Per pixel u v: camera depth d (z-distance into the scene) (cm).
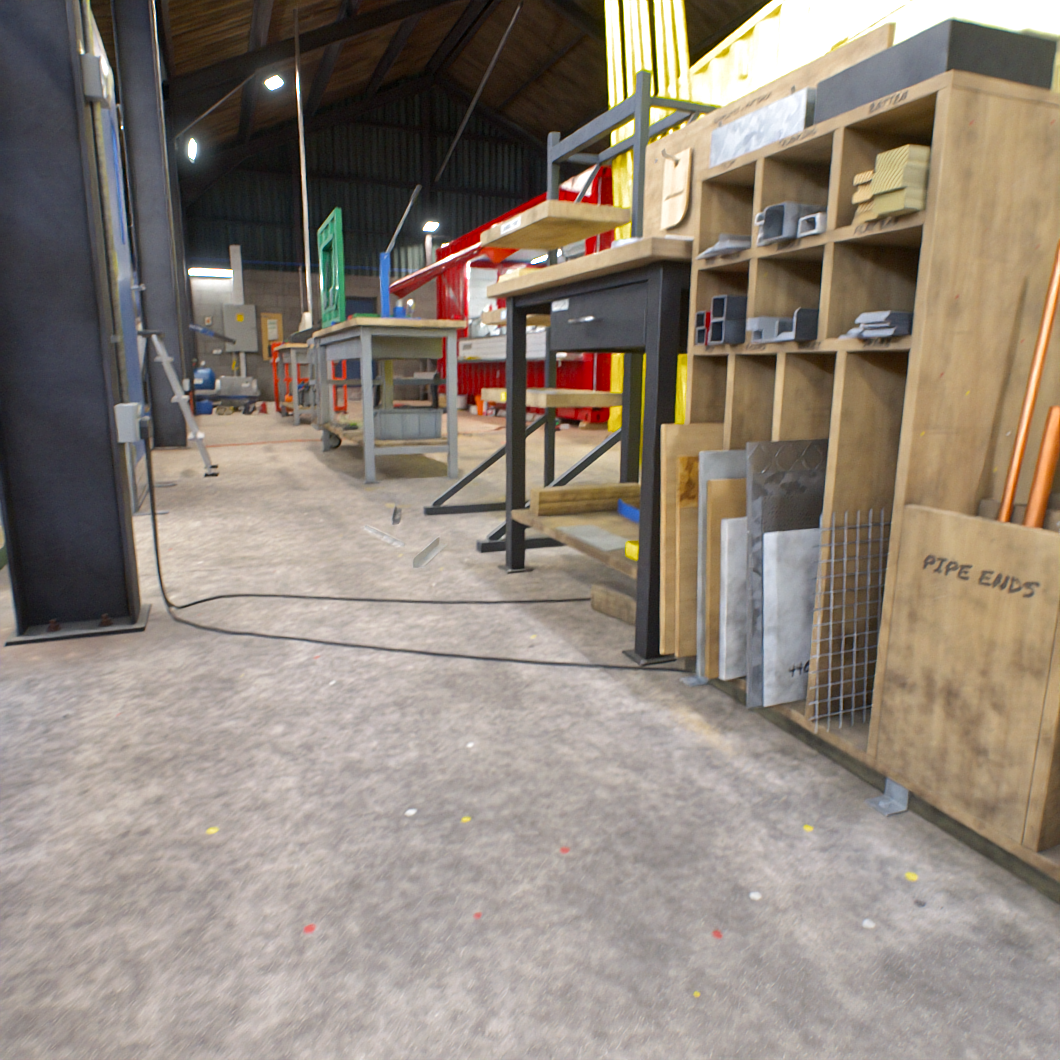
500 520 322.9
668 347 153.6
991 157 98.0
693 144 217.1
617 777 119.3
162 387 592.4
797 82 178.4
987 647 94.1
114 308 176.8
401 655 169.6
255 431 773.0
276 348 954.4
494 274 1353.3
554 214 255.6
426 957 82.5
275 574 235.8
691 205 220.1
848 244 113.4
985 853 99.7
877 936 86.0
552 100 1428.7
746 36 455.5
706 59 495.9
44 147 166.5
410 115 1501.6
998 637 92.6
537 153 1573.2
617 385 672.7
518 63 1351.7
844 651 120.4
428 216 1531.6
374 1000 76.8
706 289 145.5
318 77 1237.7
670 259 148.6
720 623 139.5
